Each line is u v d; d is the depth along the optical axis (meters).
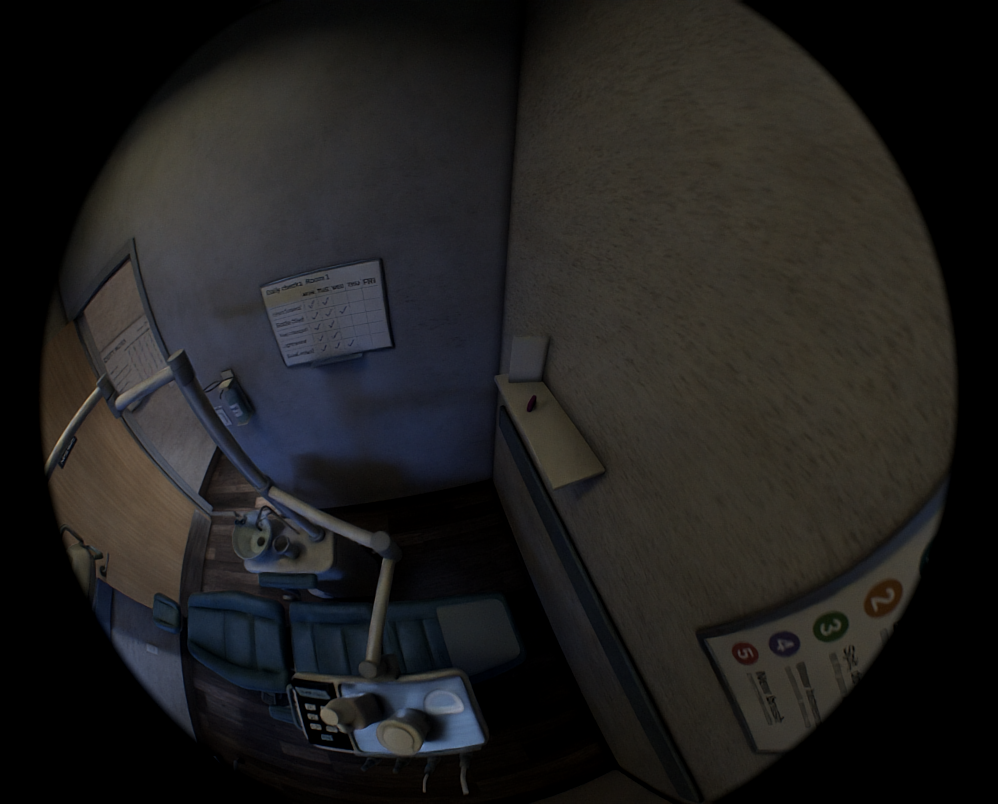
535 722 0.648
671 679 0.281
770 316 0.189
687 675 0.244
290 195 0.520
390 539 0.565
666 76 0.136
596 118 0.319
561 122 0.415
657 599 0.398
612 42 0.148
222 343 0.689
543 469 0.584
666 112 0.188
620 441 0.523
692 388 0.333
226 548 1.103
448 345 1.129
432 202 0.735
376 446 1.359
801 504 0.151
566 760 0.385
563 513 0.839
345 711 0.193
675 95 0.152
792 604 0.109
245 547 0.671
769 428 0.209
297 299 0.752
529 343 0.748
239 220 0.470
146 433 0.727
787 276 0.151
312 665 0.478
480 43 0.327
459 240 0.858
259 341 0.777
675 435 0.376
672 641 0.324
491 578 1.432
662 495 0.410
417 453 1.501
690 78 0.107
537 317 0.811
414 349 1.084
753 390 0.231
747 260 0.198
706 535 0.304
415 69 0.365
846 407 0.101
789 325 0.166
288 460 1.196
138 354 0.651
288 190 0.505
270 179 0.443
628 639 0.476
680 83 0.128
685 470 0.357
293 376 0.936
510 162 0.706
